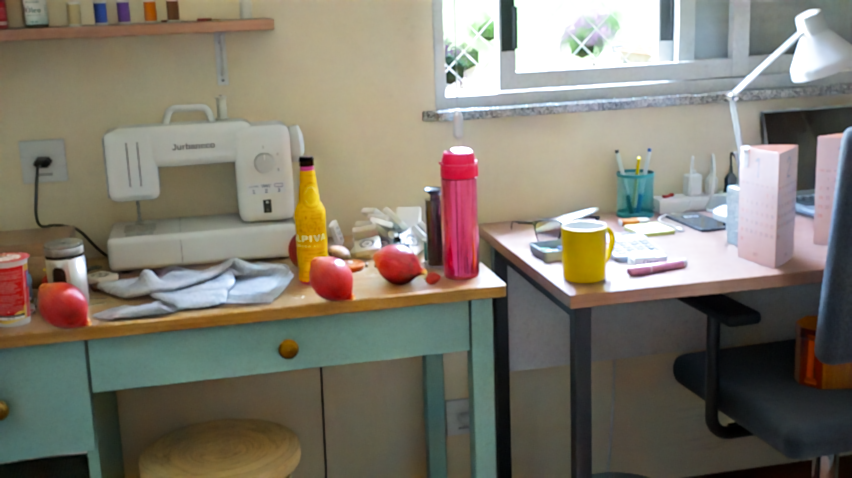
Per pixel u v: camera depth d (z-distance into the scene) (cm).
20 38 195.7
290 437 200.4
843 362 183.8
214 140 205.5
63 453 178.2
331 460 240.8
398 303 183.4
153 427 230.0
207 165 220.7
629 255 195.6
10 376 173.5
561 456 253.5
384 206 230.9
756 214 192.6
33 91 210.3
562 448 253.1
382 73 224.6
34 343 171.3
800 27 221.0
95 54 211.3
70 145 213.9
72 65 210.8
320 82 222.2
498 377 237.0
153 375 178.9
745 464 265.3
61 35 197.1
